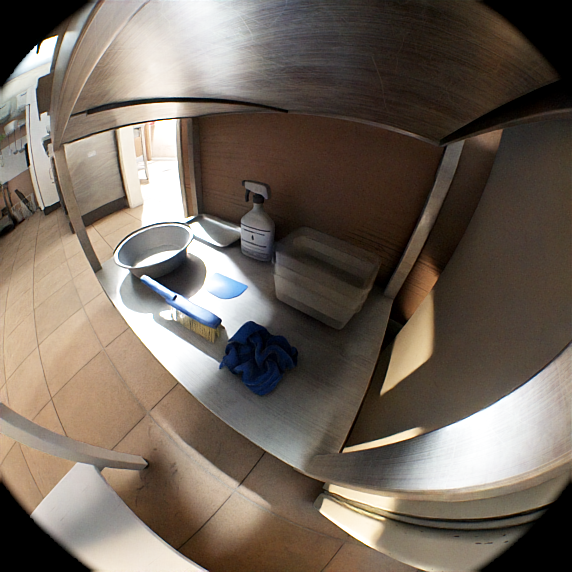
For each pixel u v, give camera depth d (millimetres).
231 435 445
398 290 588
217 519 256
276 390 379
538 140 69
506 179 167
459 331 228
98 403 402
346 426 329
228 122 609
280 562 168
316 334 493
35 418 231
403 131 353
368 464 115
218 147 699
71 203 379
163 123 3104
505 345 120
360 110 270
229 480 349
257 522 266
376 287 654
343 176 542
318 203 637
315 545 214
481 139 264
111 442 331
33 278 694
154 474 309
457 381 177
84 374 451
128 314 460
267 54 88
